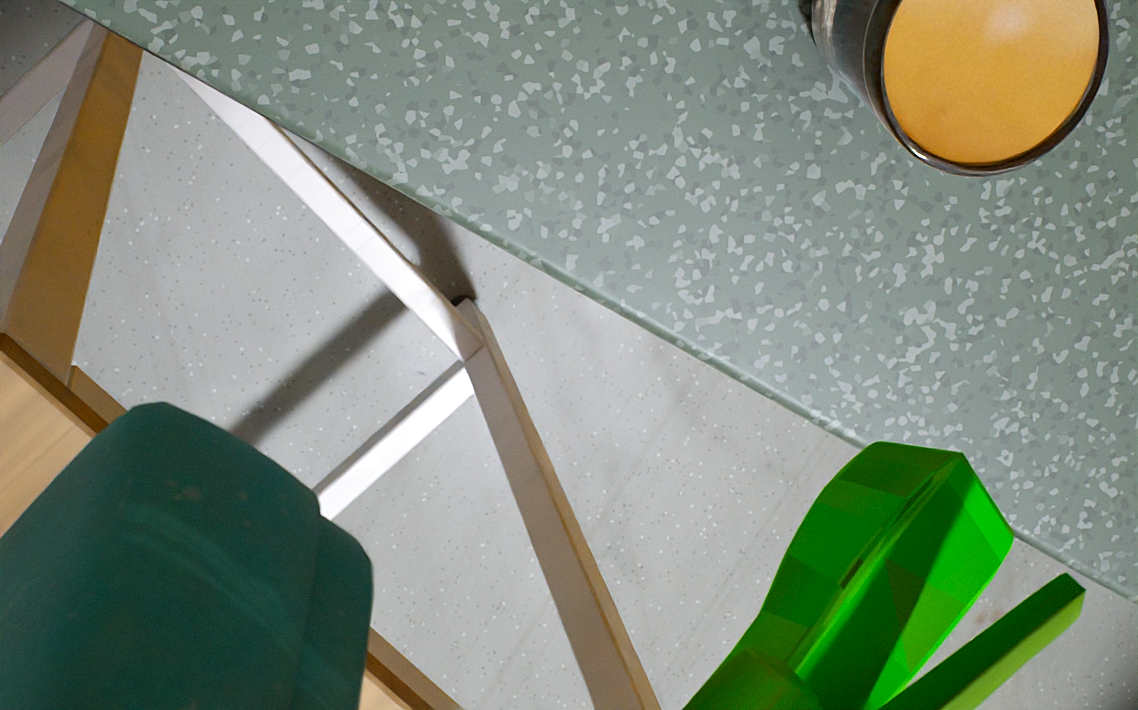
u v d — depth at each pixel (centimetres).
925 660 8.0
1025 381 43.3
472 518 142.6
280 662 5.6
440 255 133.5
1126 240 42.4
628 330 139.0
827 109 39.6
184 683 5.2
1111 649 160.9
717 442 144.5
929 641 8.0
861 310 41.7
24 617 5.5
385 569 142.8
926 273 41.6
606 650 82.9
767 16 38.4
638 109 38.7
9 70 122.0
